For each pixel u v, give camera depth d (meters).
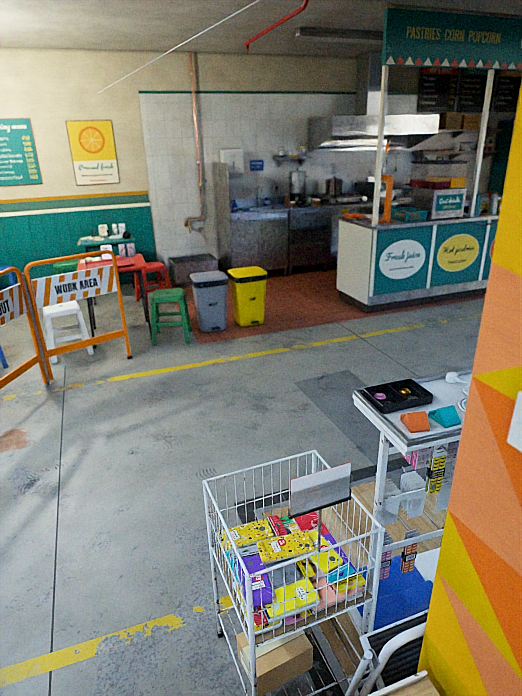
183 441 2.915
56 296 3.514
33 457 2.802
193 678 1.605
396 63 4.039
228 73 5.794
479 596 0.845
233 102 5.939
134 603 1.881
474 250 5.120
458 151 7.058
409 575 1.820
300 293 5.708
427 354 3.988
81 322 4.051
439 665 1.006
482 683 0.875
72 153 5.537
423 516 2.273
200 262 6.119
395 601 1.728
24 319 5.124
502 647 0.808
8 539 2.209
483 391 0.755
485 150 7.301
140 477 2.606
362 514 2.299
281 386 3.538
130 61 5.393
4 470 2.694
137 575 2.005
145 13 3.909
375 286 4.852
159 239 6.275
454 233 4.941
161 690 1.571
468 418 0.798
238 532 1.524
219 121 5.969
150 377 3.739
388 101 6.630
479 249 5.139
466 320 4.706
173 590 1.932
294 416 3.145
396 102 6.676
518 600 0.754
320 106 6.332
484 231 5.068
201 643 1.720
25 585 1.970
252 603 1.151
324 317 4.903
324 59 6.119
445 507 1.516
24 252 5.765
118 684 1.592
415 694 0.971
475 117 6.934
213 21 4.240
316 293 5.690
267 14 4.066
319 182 6.740
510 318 0.680
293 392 3.448
